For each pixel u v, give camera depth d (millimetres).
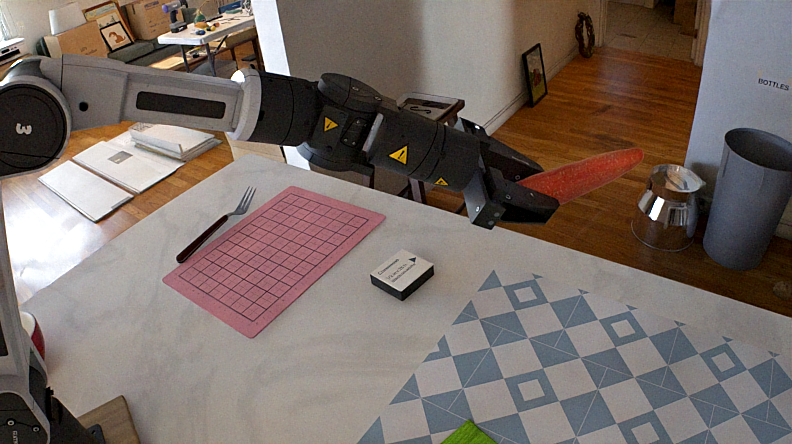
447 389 519
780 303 1639
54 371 564
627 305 588
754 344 503
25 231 2609
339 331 603
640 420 454
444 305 624
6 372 325
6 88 236
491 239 724
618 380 500
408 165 433
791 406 424
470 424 478
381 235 756
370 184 1871
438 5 2153
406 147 422
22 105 245
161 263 745
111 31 4560
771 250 1894
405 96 1945
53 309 668
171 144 3079
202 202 886
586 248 2058
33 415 335
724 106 1858
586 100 3340
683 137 2807
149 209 2657
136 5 4527
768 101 1719
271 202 858
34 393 363
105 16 4544
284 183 913
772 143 1737
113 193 2834
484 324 590
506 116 3130
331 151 407
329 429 489
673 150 2683
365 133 423
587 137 2882
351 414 503
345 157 425
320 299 652
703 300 576
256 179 937
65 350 596
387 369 549
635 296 599
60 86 269
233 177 953
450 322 600
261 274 701
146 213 2624
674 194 1856
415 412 498
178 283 698
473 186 438
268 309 641
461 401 504
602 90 3479
